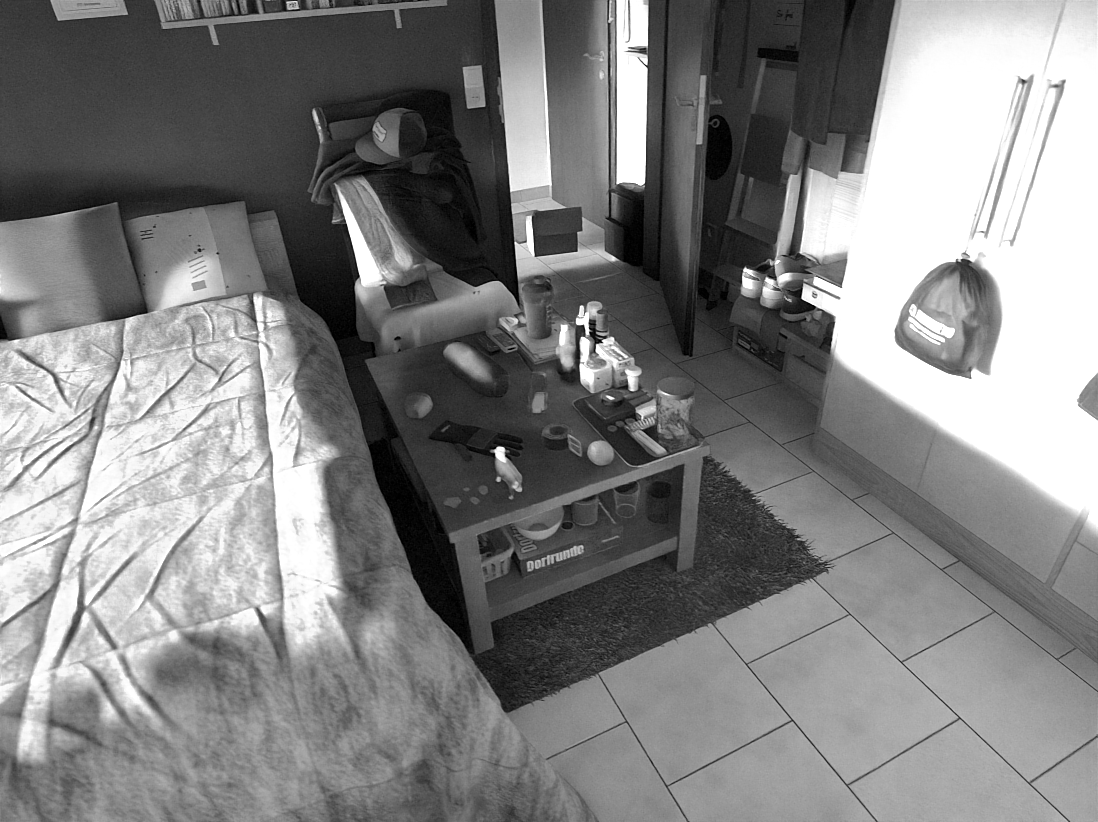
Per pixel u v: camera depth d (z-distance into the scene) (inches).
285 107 102.44
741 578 75.68
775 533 81.83
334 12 93.28
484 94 113.82
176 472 60.74
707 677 66.17
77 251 86.56
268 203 107.91
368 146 98.84
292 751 43.17
